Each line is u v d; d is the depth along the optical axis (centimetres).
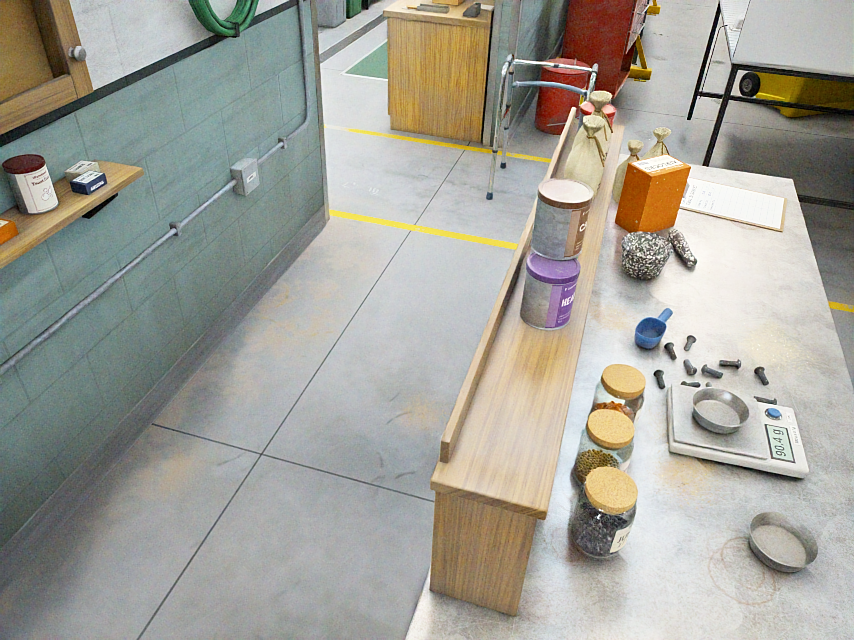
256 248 293.5
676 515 109.9
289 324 291.4
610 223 187.5
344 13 689.5
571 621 94.9
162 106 214.6
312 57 307.3
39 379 188.3
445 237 354.7
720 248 178.6
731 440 118.4
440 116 453.5
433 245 347.8
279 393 257.3
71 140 181.7
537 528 107.0
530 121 491.0
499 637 92.7
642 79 574.5
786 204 199.5
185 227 240.0
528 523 82.3
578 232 101.4
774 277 168.1
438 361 275.2
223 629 183.6
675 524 108.5
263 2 258.7
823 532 108.2
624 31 469.6
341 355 276.2
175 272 239.8
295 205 321.9
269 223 300.3
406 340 285.3
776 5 311.1
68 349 196.7
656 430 124.9
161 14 205.5
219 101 244.2
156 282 230.4
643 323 147.3
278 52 277.2
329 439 239.6
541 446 86.4
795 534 106.8
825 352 145.0
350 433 242.2
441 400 257.2
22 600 188.3
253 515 213.1
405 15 420.9
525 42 442.7
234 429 241.9
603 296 159.0
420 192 395.0
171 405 250.4
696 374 137.9
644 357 141.6
